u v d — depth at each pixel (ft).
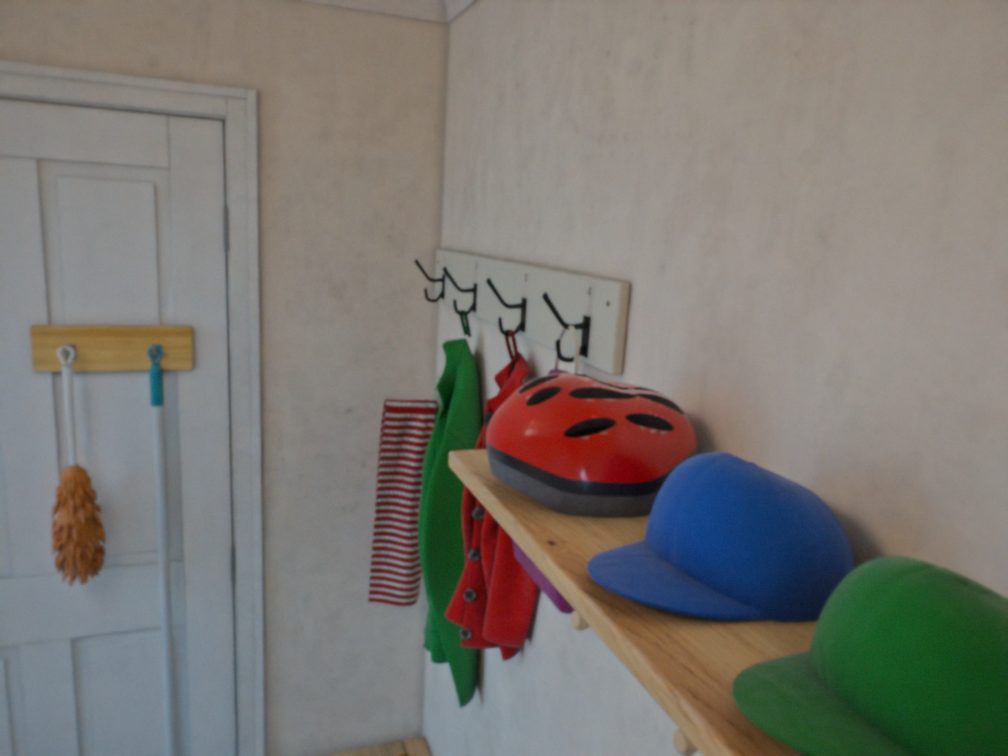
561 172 3.671
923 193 1.774
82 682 5.544
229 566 5.720
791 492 1.752
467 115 5.059
